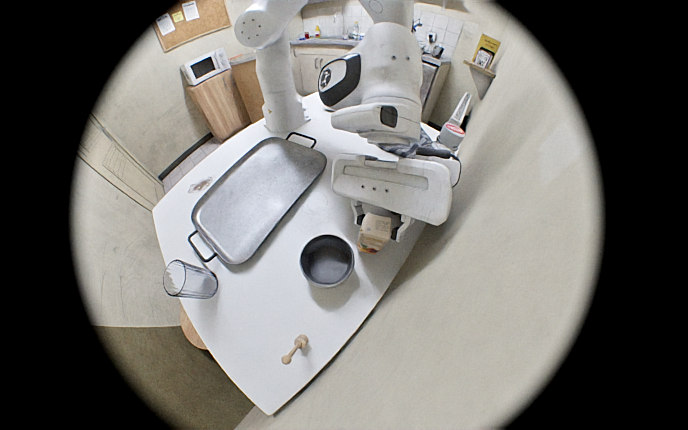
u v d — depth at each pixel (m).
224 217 0.347
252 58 0.911
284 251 0.314
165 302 0.499
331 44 1.220
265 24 0.182
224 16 0.774
